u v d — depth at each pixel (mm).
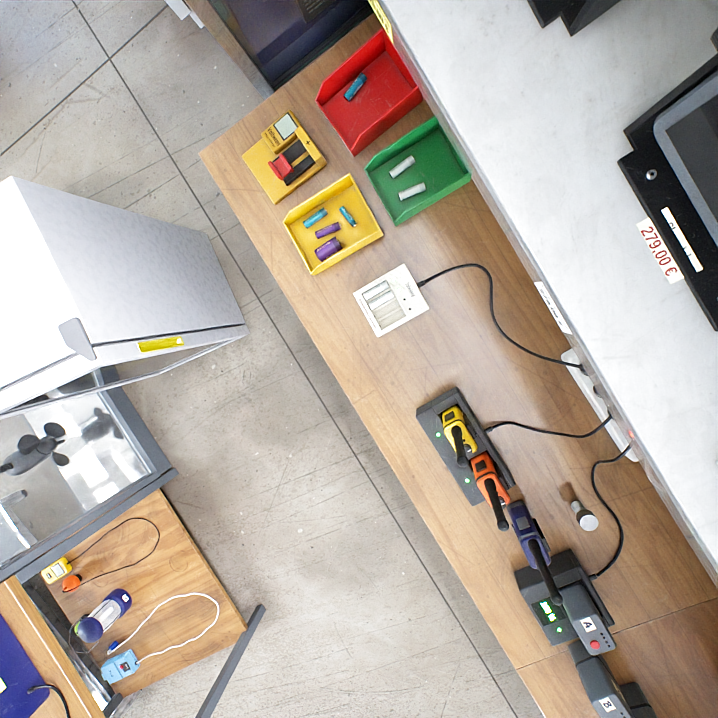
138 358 1140
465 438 676
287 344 1792
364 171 781
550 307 410
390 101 754
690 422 382
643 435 390
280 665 2023
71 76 1778
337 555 1894
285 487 1887
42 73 1796
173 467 1964
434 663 1892
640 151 354
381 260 798
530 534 702
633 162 356
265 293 1776
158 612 1897
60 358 992
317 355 1778
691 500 392
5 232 967
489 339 787
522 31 360
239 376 1847
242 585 1994
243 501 1931
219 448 1912
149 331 1177
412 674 1918
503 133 374
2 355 1015
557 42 358
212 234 1777
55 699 1208
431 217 773
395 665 1925
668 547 789
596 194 369
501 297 774
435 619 1862
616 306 379
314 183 798
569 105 362
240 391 1857
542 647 855
